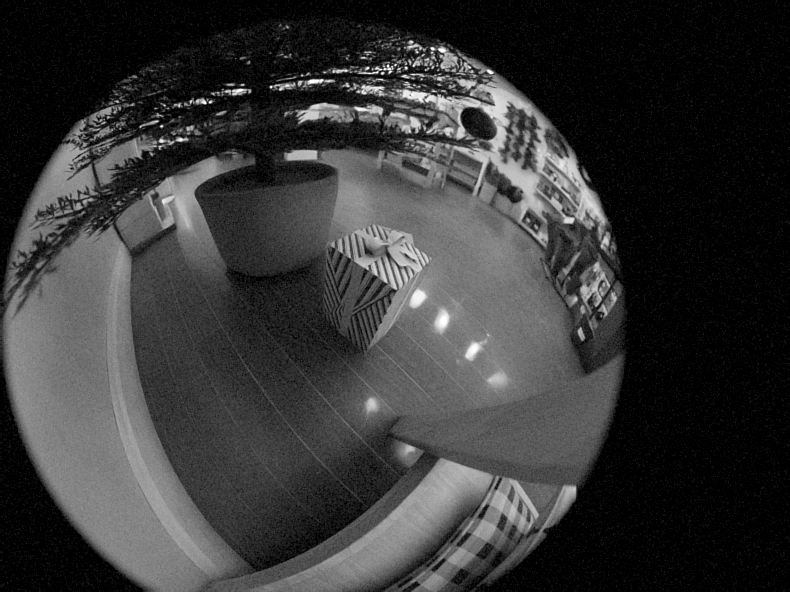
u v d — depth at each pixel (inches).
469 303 19.34
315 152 60.04
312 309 18.04
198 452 10.82
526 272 26.97
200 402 12.99
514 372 14.08
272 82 6.45
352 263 10.77
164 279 20.67
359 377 14.58
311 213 14.99
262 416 12.80
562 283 31.61
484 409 4.12
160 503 5.69
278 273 19.66
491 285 21.86
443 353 15.67
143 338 15.80
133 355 14.26
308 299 18.69
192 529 5.78
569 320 19.85
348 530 4.81
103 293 12.51
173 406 12.52
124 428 7.71
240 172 18.60
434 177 46.75
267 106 8.93
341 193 35.77
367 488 9.98
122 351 12.39
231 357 15.23
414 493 4.71
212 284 19.83
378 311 11.45
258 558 6.30
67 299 5.98
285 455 11.35
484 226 37.18
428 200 40.13
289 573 2.93
